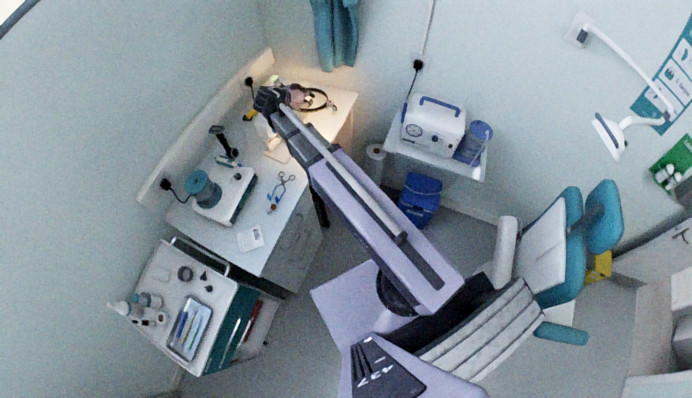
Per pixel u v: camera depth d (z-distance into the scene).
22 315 0.270
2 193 0.229
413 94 1.062
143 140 0.732
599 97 0.659
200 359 0.684
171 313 0.757
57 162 0.413
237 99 1.112
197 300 0.766
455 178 1.555
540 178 1.202
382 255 0.457
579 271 0.553
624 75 0.511
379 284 0.575
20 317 0.259
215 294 0.804
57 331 0.412
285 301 1.555
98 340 0.612
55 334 0.399
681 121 0.395
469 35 0.784
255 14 1.006
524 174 1.243
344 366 0.291
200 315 0.762
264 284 1.607
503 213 1.632
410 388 0.117
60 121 0.389
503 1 0.606
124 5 0.428
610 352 1.126
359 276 0.587
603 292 1.413
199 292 0.804
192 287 0.811
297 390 1.272
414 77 1.041
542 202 1.346
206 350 0.703
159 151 0.824
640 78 0.462
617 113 0.646
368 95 1.276
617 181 0.884
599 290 1.429
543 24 0.592
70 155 0.455
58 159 0.414
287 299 1.562
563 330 0.738
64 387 0.367
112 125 0.582
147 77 0.647
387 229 0.476
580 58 0.599
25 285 0.305
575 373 1.129
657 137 0.552
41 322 0.347
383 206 0.502
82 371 0.491
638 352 1.015
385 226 0.479
